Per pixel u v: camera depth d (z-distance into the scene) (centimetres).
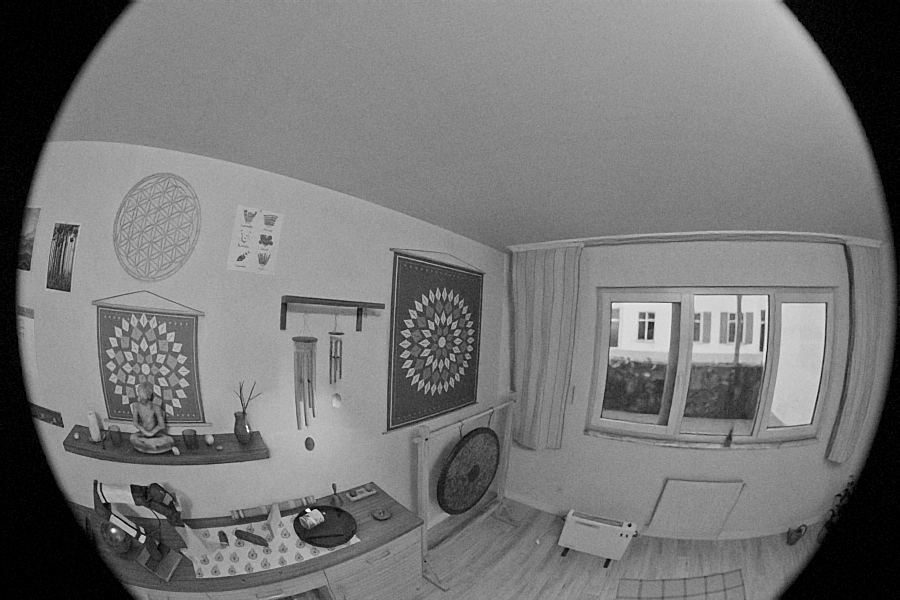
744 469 92.4
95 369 32.4
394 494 155.7
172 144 55.7
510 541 162.2
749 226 98.4
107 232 38.9
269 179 101.3
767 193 61.1
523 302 222.7
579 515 145.3
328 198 127.2
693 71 31.9
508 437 200.2
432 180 120.5
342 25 35.4
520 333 222.9
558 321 200.9
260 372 100.6
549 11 31.5
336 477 125.0
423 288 179.5
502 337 256.9
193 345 75.5
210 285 83.4
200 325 79.5
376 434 149.2
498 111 69.8
